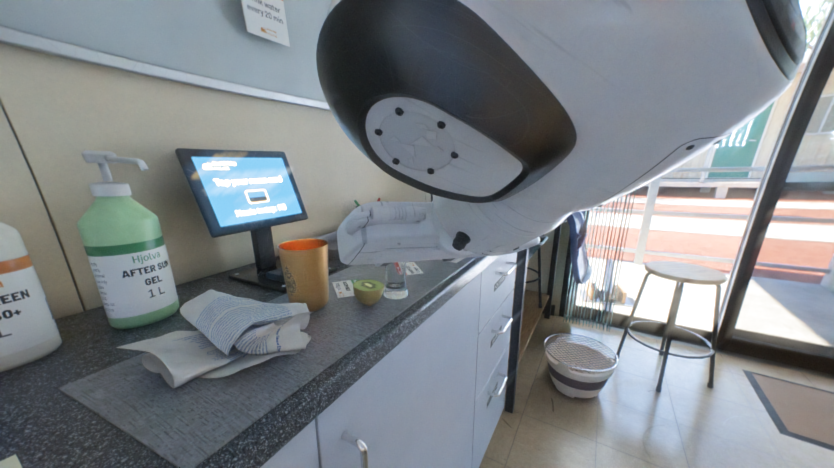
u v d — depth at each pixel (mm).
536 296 2397
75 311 584
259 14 737
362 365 452
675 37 110
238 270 779
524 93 121
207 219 636
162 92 640
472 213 219
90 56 548
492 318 1075
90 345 484
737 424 1560
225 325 431
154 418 347
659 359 2005
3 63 500
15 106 510
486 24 110
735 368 1949
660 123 129
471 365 941
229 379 401
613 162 147
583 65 120
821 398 1746
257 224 714
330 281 704
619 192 168
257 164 742
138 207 516
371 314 558
